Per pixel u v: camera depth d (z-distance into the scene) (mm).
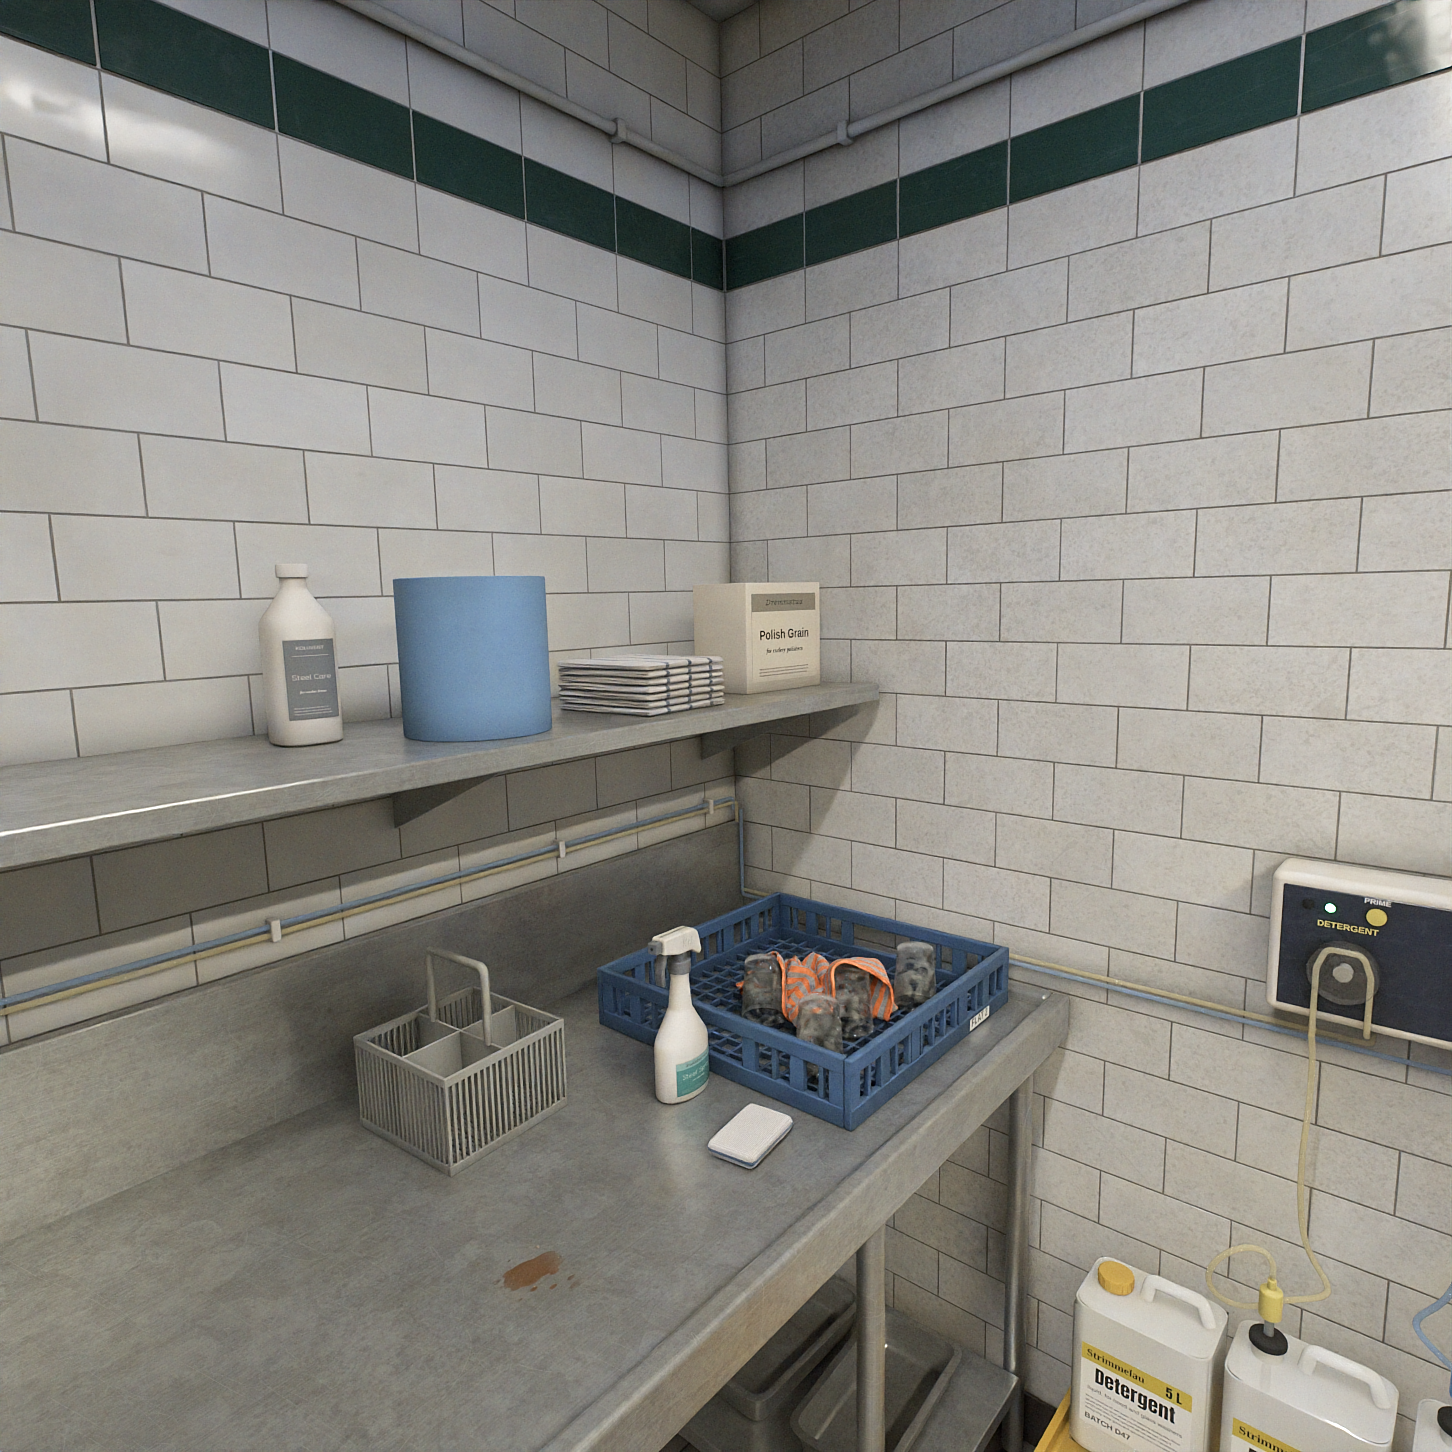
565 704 1414
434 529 1407
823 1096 1240
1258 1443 1212
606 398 1647
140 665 1119
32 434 1022
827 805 1849
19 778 944
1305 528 1261
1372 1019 1195
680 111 1731
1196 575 1357
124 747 1113
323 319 1255
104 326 1065
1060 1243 1631
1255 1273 1422
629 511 1710
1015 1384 1613
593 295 1607
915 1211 1828
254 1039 1236
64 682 1062
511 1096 1209
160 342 1109
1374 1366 1330
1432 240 1138
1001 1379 1623
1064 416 1453
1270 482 1281
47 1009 1073
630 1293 942
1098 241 1390
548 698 1198
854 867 1824
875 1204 1091
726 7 1744
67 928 1082
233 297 1167
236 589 1196
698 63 1758
